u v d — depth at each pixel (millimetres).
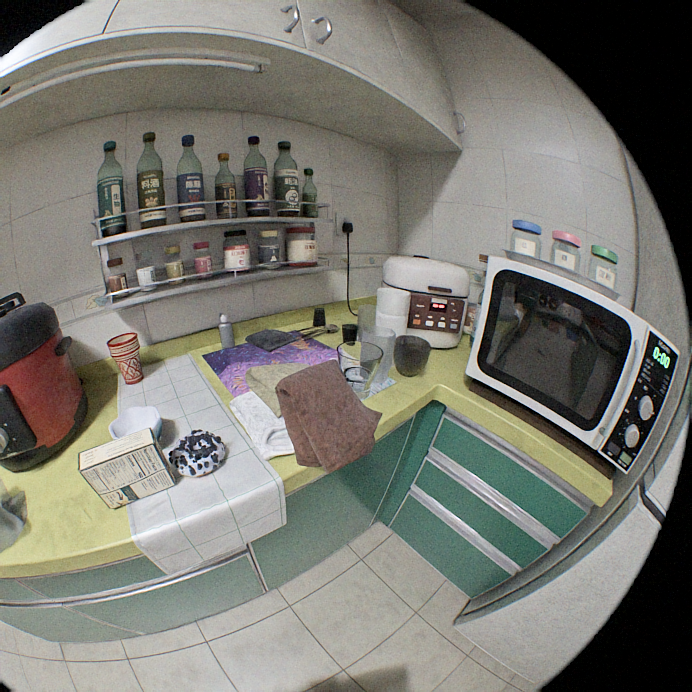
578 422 220
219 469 348
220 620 586
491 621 264
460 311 564
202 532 289
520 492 352
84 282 509
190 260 637
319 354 658
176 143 461
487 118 361
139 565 295
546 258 465
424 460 616
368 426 387
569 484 234
